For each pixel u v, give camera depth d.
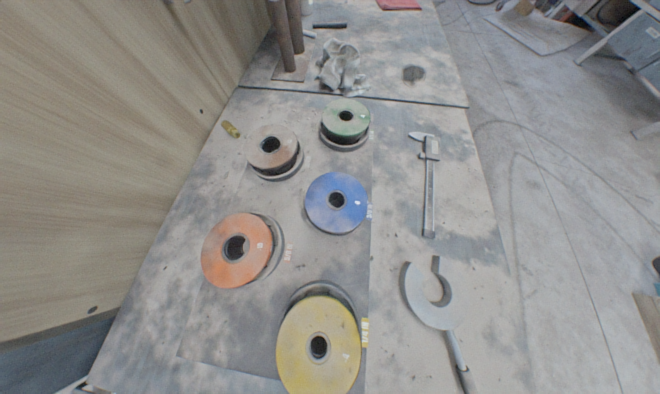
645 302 0.855
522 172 1.280
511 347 0.193
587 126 1.483
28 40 0.127
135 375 0.186
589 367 0.783
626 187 1.213
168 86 0.250
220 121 0.355
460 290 0.206
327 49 0.368
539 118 1.525
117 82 0.190
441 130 0.338
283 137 0.267
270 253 0.199
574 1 1.942
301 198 0.273
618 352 0.800
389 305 0.215
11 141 0.126
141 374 0.186
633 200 1.166
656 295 0.901
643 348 0.799
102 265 0.196
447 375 0.184
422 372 0.186
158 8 0.219
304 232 0.250
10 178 0.128
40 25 0.131
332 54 0.374
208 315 0.207
